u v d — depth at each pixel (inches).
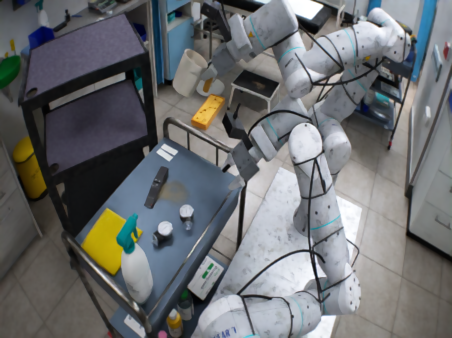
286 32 33.10
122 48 54.20
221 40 149.64
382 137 111.13
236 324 24.27
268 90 107.94
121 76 97.04
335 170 42.50
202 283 59.97
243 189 49.54
